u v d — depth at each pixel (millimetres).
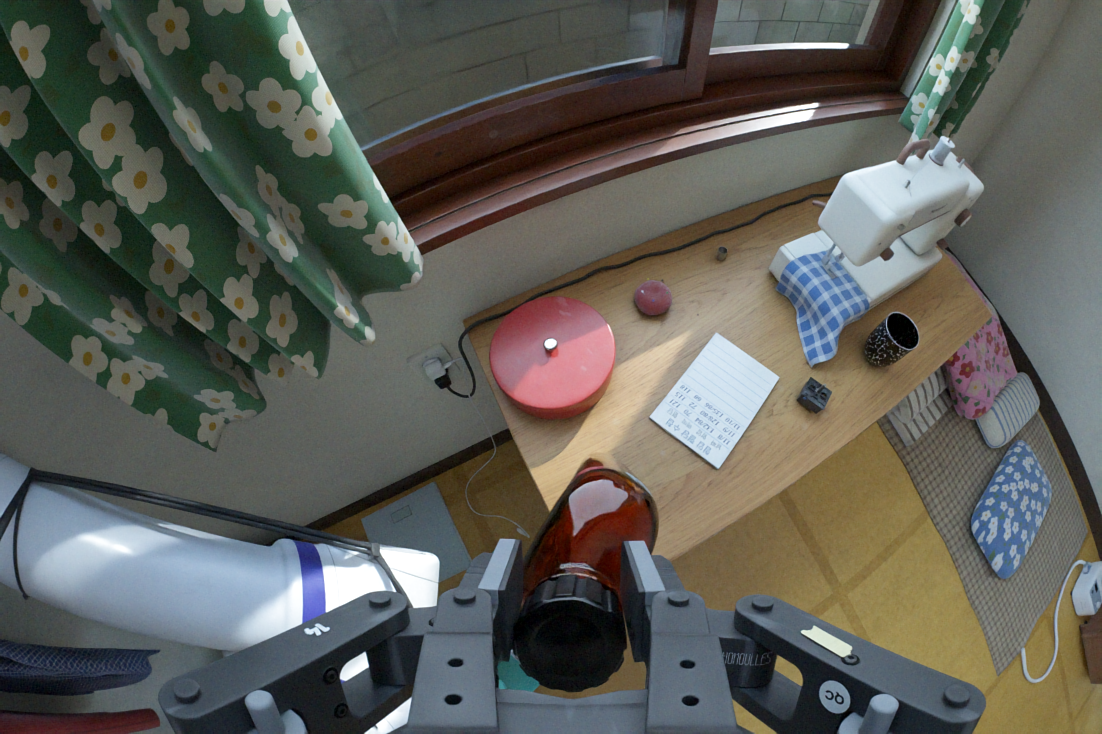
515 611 108
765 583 1175
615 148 557
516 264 669
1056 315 1160
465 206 514
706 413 638
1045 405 1335
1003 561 1040
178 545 258
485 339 697
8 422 195
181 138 170
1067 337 1131
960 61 463
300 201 334
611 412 647
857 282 664
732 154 669
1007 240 1282
